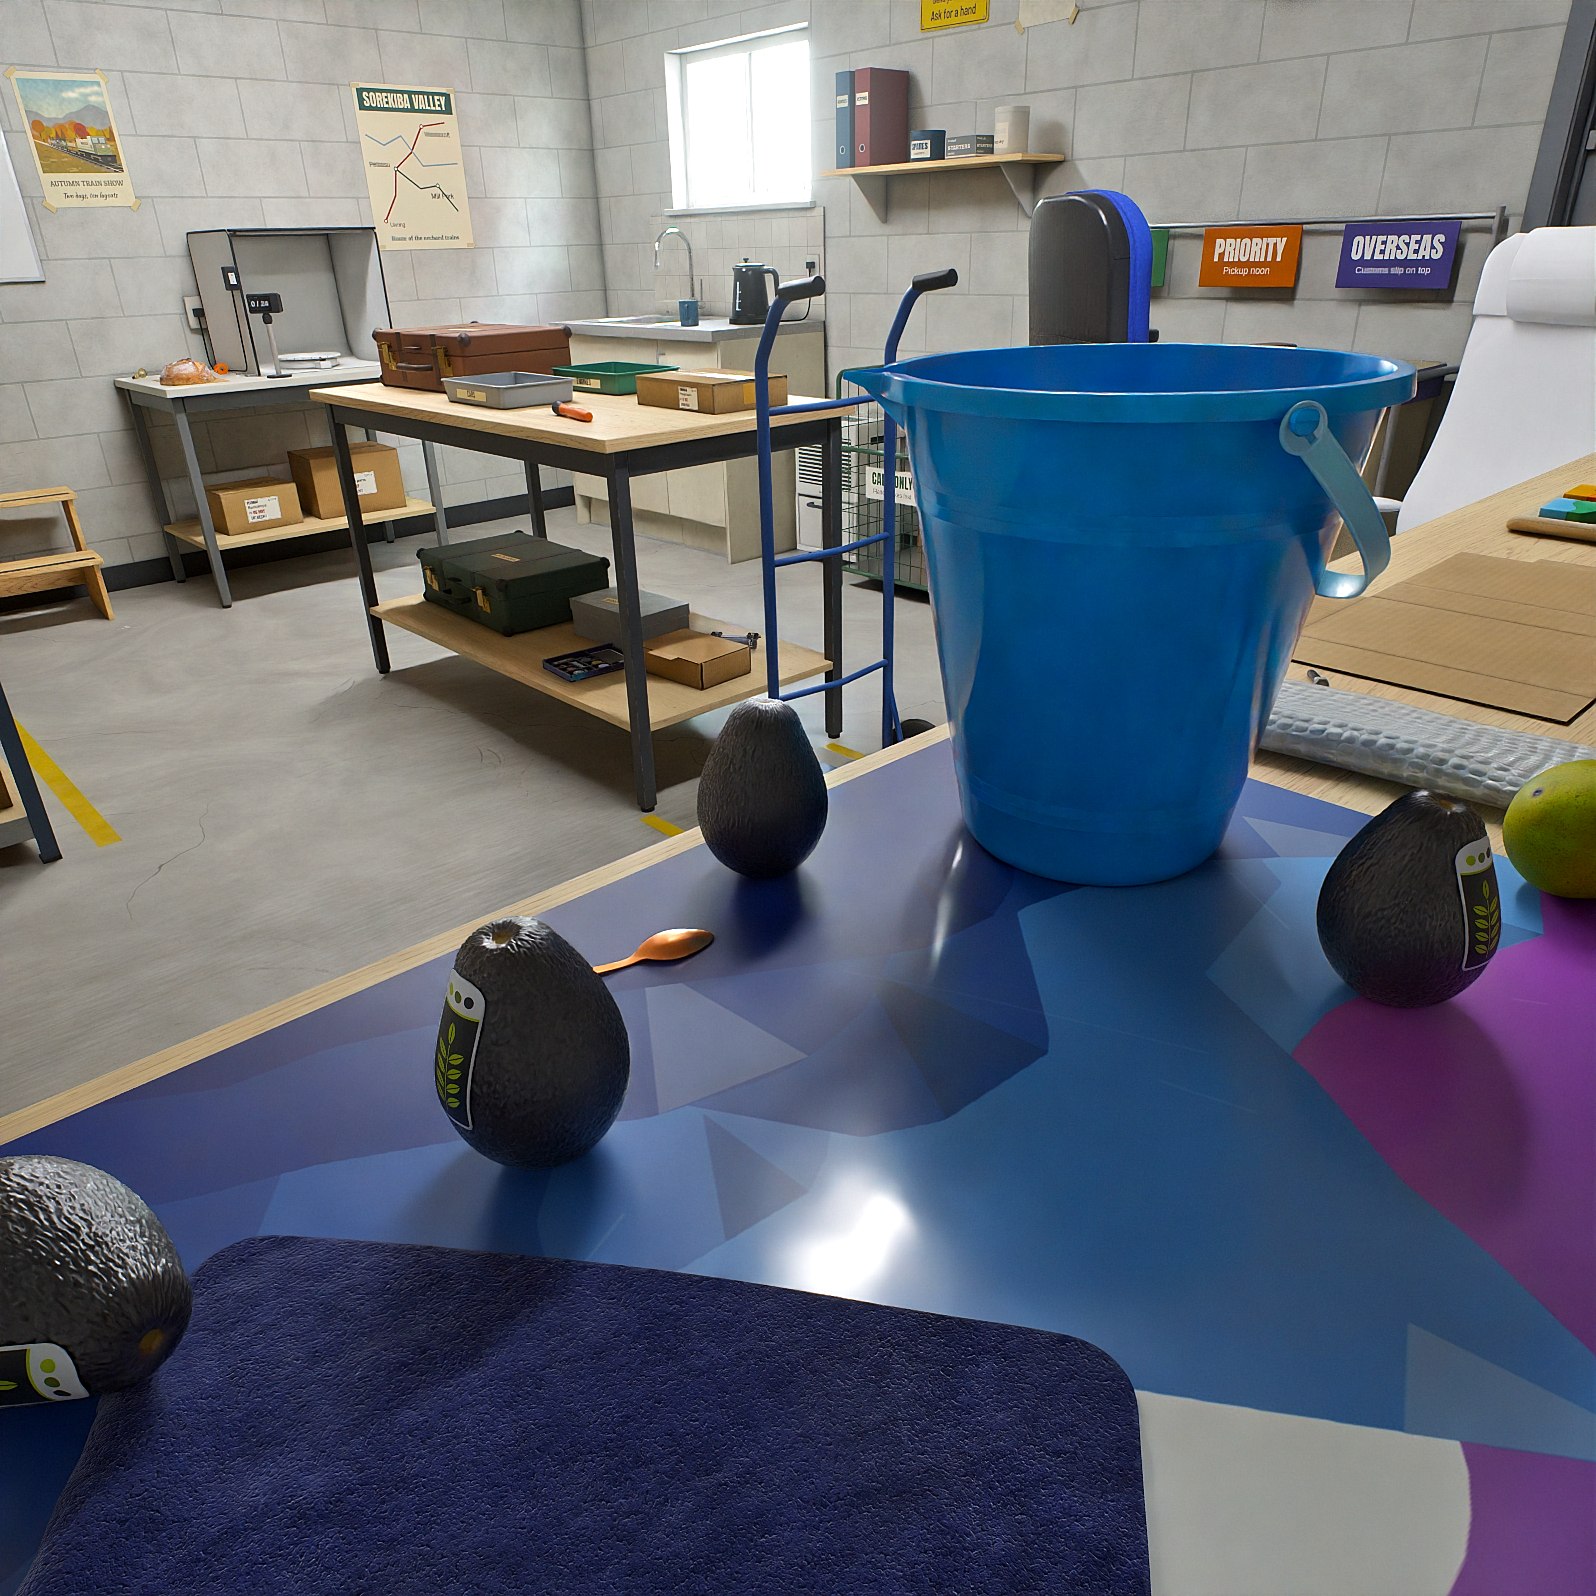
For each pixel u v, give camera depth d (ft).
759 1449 1.053
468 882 8.024
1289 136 10.656
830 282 15.285
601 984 1.354
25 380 13.997
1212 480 1.524
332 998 1.732
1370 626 3.171
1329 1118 1.435
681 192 17.054
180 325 14.924
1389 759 2.251
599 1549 0.976
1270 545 1.605
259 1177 1.392
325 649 12.854
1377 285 10.317
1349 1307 1.183
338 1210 1.340
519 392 9.116
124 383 14.270
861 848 2.103
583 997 1.301
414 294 16.810
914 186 13.839
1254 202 11.064
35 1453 1.076
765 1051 1.583
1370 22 9.907
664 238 17.374
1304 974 1.712
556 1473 1.037
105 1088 1.557
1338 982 1.692
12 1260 1.026
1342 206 10.518
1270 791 2.271
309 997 1.735
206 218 14.750
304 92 15.056
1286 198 10.844
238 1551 0.982
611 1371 1.130
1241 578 1.621
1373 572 1.668
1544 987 1.667
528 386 9.147
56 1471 1.060
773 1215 1.316
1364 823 2.139
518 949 1.263
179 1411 1.083
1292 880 1.959
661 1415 1.086
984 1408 1.084
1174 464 1.512
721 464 15.231
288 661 12.508
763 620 13.402
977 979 1.723
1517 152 9.445
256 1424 1.088
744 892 1.972
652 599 10.460
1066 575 1.642
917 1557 0.963
